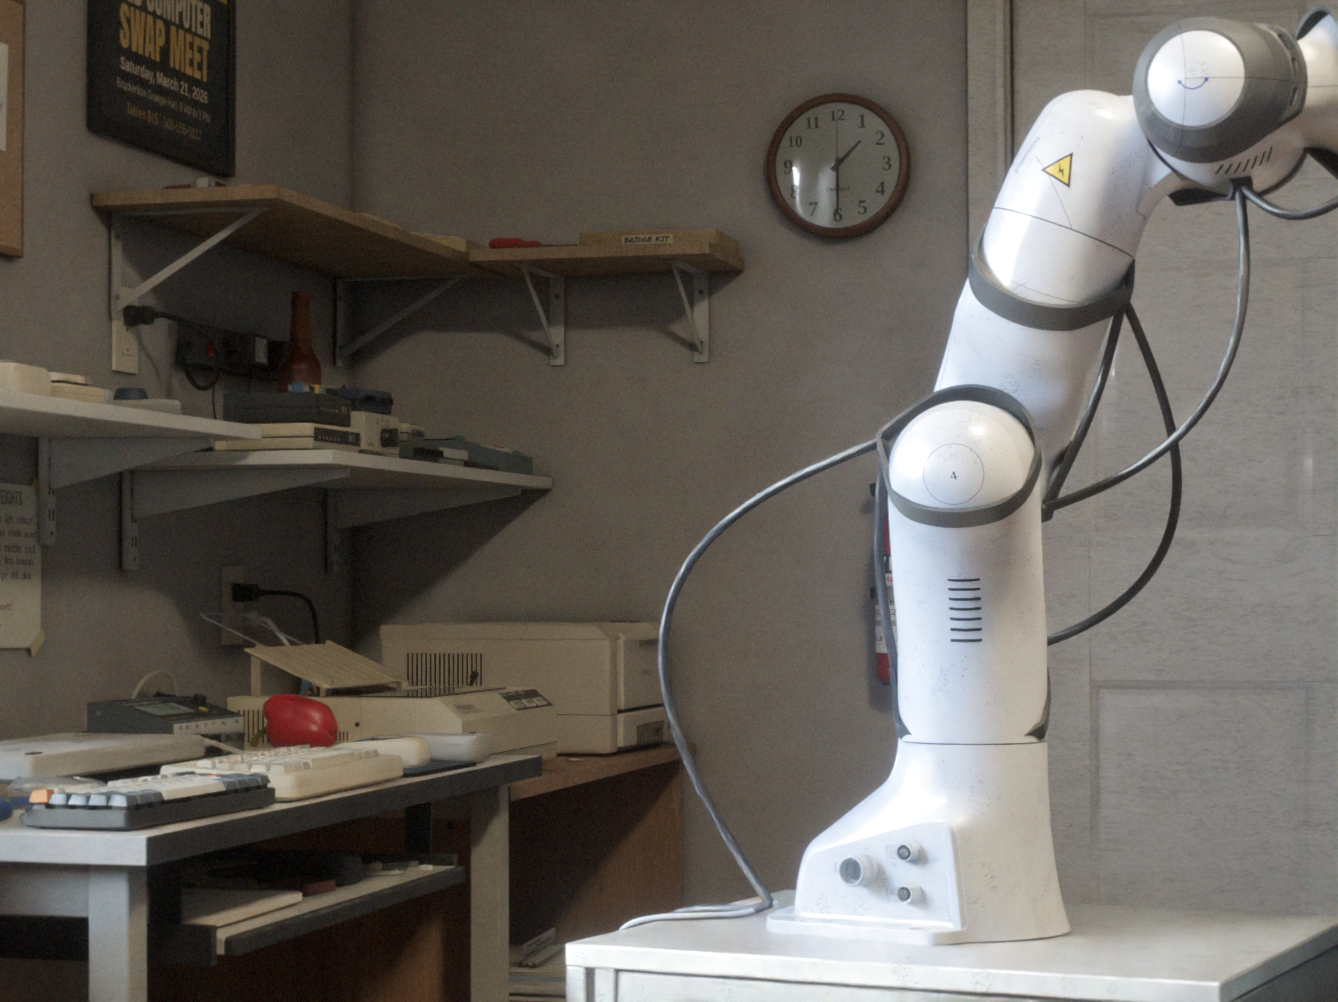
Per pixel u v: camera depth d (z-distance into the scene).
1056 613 4.252
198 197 3.549
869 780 4.291
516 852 4.403
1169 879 4.202
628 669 4.071
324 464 3.510
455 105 4.487
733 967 1.918
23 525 3.394
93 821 2.340
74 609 3.537
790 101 4.349
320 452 3.494
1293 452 4.176
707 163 4.380
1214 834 4.187
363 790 2.813
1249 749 4.177
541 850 4.393
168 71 3.808
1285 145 1.973
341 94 4.477
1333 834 4.141
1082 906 2.193
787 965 1.900
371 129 4.521
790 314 4.341
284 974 3.493
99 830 2.351
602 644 4.007
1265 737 4.172
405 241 3.990
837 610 4.310
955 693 1.998
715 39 4.382
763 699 4.336
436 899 3.445
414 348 4.493
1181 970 1.826
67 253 3.526
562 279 4.428
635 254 4.154
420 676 4.072
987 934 1.975
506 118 4.465
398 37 4.514
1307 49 1.942
